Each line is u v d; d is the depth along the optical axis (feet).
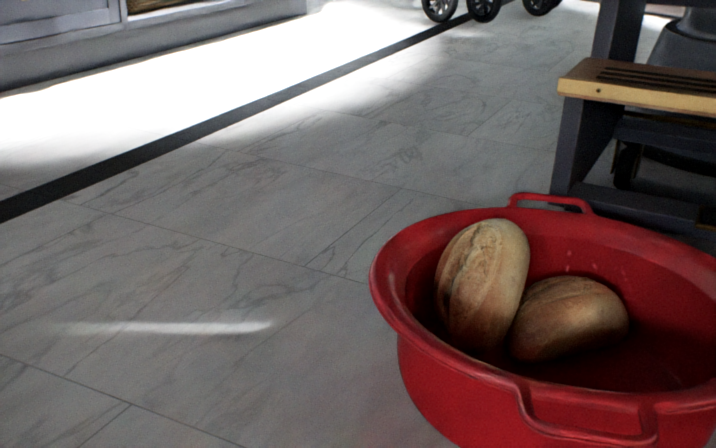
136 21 6.418
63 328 2.895
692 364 2.699
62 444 2.337
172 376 2.650
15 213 3.786
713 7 4.016
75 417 2.447
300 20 8.738
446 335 2.923
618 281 2.946
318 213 3.930
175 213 3.859
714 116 2.930
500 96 6.131
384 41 7.890
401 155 4.781
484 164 4.692
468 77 6.656
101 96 5.655
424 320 2.915
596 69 3.290
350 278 3.322
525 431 2.163
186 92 5.859
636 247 2.873
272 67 6.694
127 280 3.234
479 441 2.255
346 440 2.391
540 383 2.012
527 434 2.164
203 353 2.778
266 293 3.178
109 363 2.706
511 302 2.663
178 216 3.829
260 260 3.440
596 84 3.069
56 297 3.092
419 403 2.430
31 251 3.437
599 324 2.694
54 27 5.701
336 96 5.945
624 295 2.943
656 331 2.861
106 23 6.139
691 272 2.708
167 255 3.449
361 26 8.572
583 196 3.286
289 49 7.367
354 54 7.293
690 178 4.607
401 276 2.590
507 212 3.024
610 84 3.051
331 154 4.745
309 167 4.525
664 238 2.855
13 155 4.493
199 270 3.334
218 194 4.101
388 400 2.575
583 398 1.973
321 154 4.737
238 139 4.927
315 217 3.884
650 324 2.880
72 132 4.905
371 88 6.202
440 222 2.915
